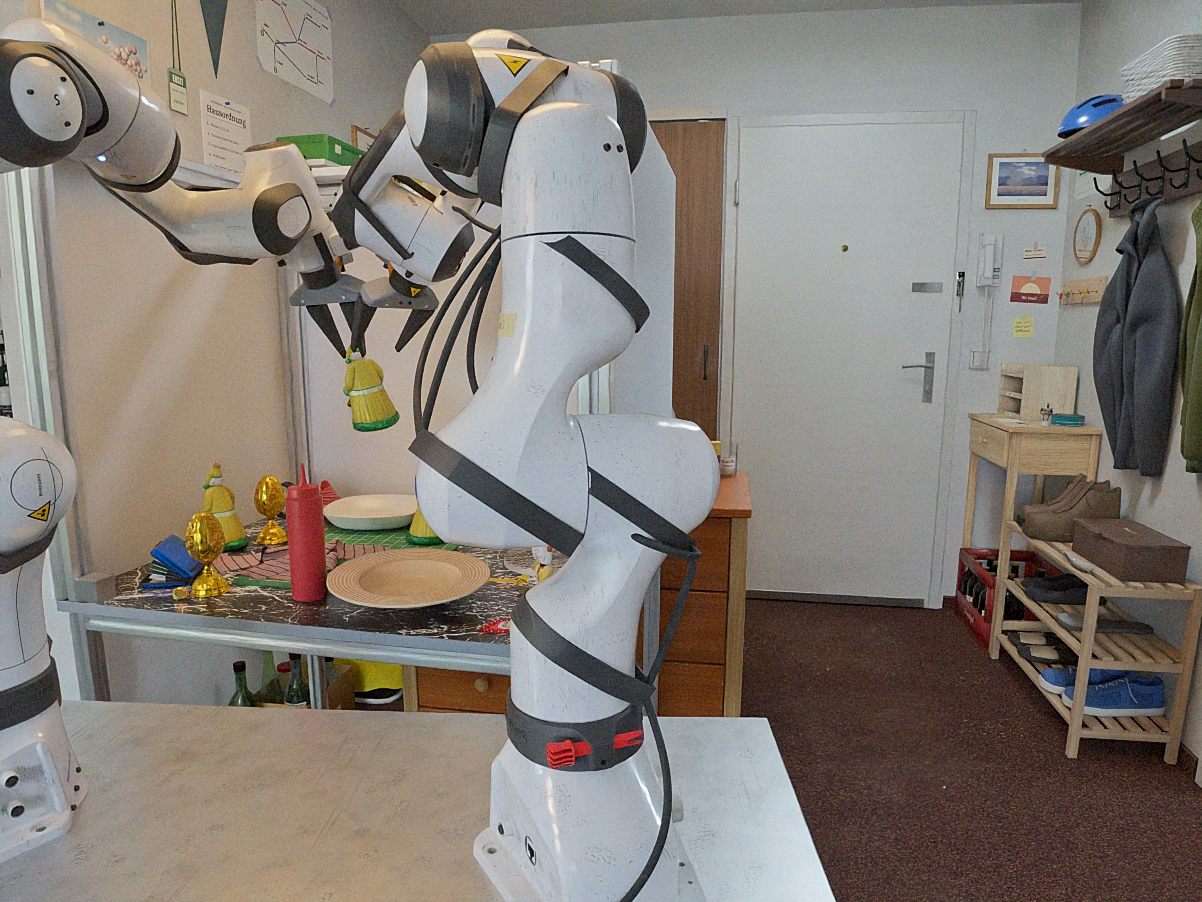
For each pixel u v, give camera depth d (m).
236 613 1.073
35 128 0.611
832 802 1.900
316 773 0.781
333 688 2.179
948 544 3.203
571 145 0.558
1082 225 2.741
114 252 1.199
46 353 1.044
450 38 3.202
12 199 1.012
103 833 0.675
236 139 1.990
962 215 2.966
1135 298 2.190
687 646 1.733
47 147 0.627
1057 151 2.419
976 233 2.979
